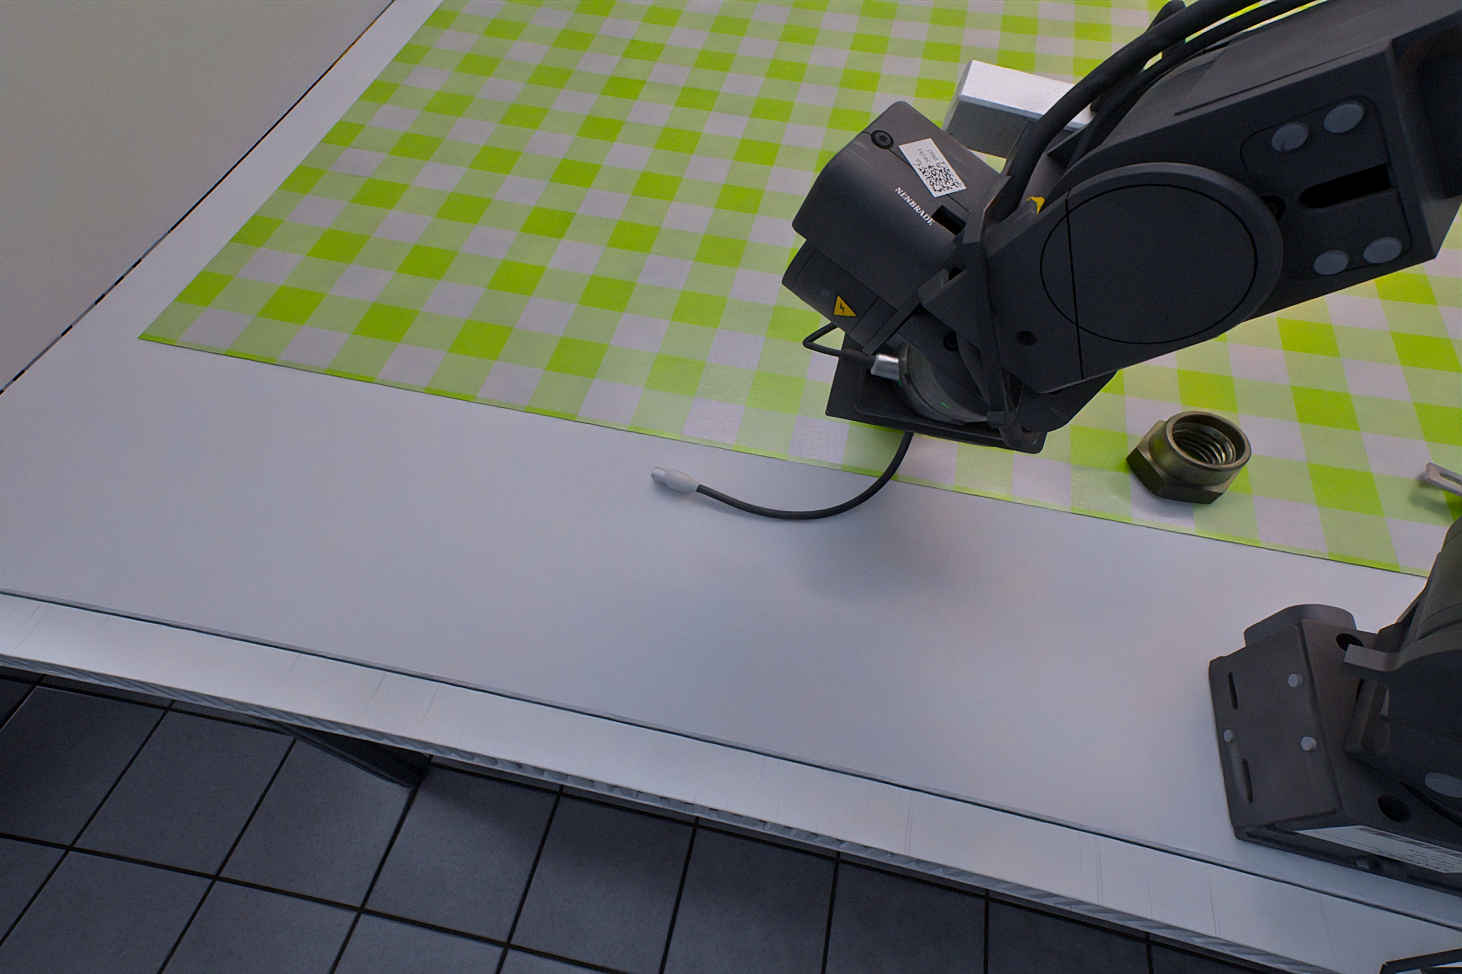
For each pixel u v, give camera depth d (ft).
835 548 1.402
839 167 0.811
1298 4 0.635
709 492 1.430
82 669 1.268
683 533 1.414
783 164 2.041
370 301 1.727
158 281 1.746
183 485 1.451
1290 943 1.091
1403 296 1.787
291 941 3.252
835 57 2.333
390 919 3.298
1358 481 1.504
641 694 1.245
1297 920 1.106
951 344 0.891
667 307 1.737
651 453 1.514
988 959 3.260
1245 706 1.174
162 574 1.350
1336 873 1.131
